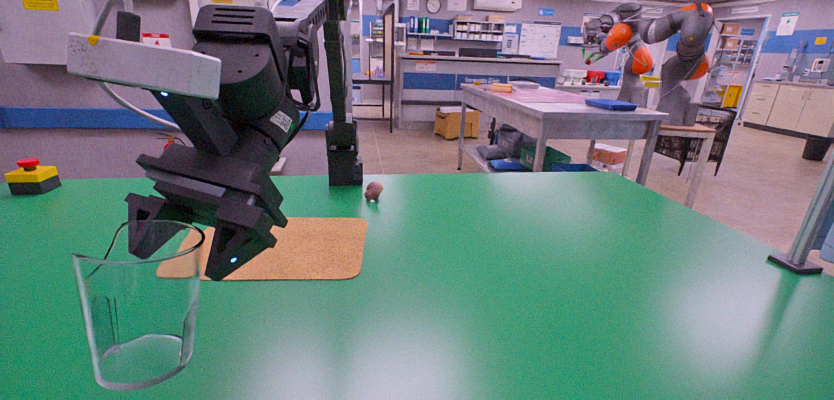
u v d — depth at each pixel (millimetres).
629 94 3166
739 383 484
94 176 2570
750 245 853
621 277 706
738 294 670
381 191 1079
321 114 2639
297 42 361
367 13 7892
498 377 477
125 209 897
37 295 589
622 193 1147
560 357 513
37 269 654
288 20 396
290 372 471
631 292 662
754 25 10248
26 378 447
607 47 2413
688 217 992
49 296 588
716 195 3626
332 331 542
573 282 684
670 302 640
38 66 2302
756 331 579
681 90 2437
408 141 5226
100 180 1070
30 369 459
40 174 954
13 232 772
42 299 581
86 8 2178
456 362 497
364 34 8023
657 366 505
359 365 486
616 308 618
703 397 461
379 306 598
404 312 587
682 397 460
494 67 5801
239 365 478
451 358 503
